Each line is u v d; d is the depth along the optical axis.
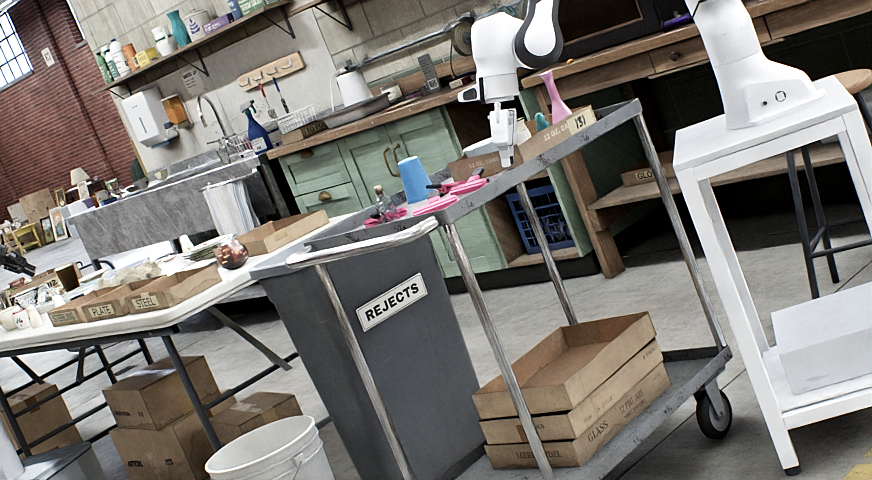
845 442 2.792
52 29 22.463
